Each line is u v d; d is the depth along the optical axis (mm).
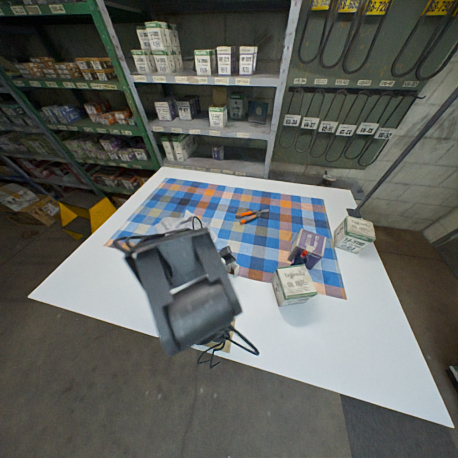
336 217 804
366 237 584
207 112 1295
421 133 517
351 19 863
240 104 1101
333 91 1089
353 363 434
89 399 983
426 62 923
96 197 1587
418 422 919
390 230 1886
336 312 517
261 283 580
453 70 938
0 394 997
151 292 155
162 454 851
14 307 1330
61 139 1400
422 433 893
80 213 1756
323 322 498
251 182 1012
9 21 1007
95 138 1402
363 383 408
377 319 504
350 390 400
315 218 798
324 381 410
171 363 1095
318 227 759
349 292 559
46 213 1899
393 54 924
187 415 940
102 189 1693
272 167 1620
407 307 1330
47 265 1585
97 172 1643
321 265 627
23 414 943
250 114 1089
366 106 1118
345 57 910
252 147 1506
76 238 1773
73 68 1053
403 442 873
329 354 446
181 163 1290
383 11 778
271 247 683
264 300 541
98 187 1700
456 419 930
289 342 465
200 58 807
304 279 473
